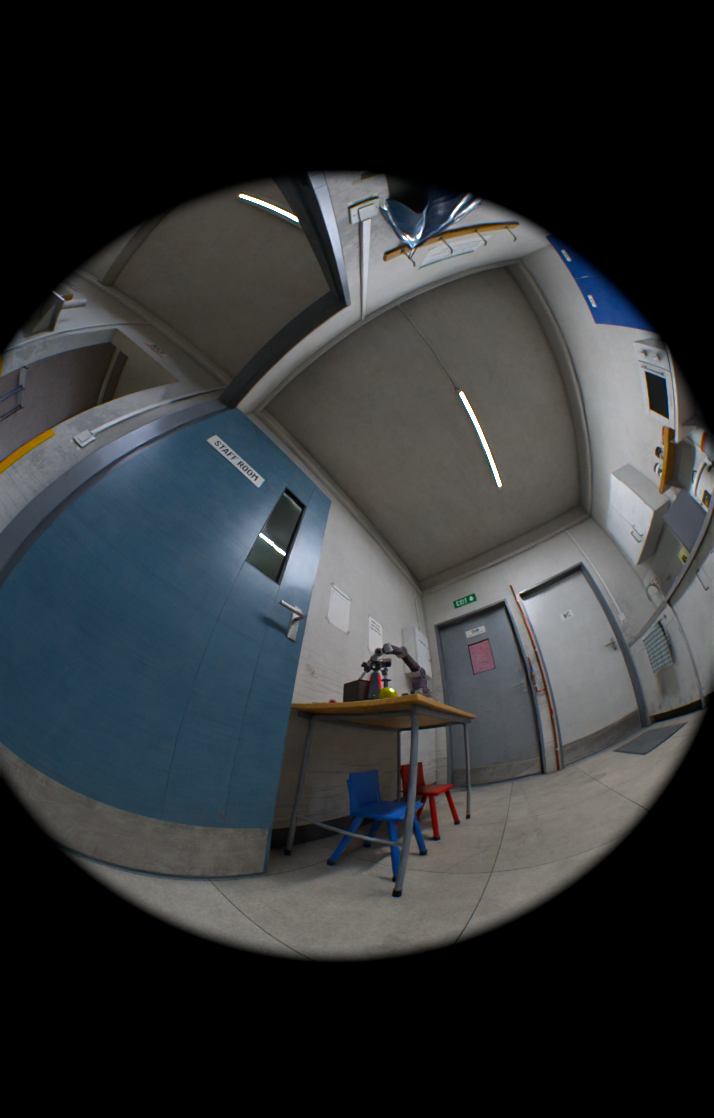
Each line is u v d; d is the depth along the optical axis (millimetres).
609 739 637
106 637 354
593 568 1572
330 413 1874
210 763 406
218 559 732
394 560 2809
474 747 1635
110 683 317
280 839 474
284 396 1761
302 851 437
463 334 1115
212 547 729
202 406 969
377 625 1853
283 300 1042
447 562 3116
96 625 342
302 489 1386
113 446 509
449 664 2468
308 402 1803
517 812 490
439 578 3229
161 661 452
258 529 949
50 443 333
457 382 1476
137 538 509
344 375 1593
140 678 386
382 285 575
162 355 928
